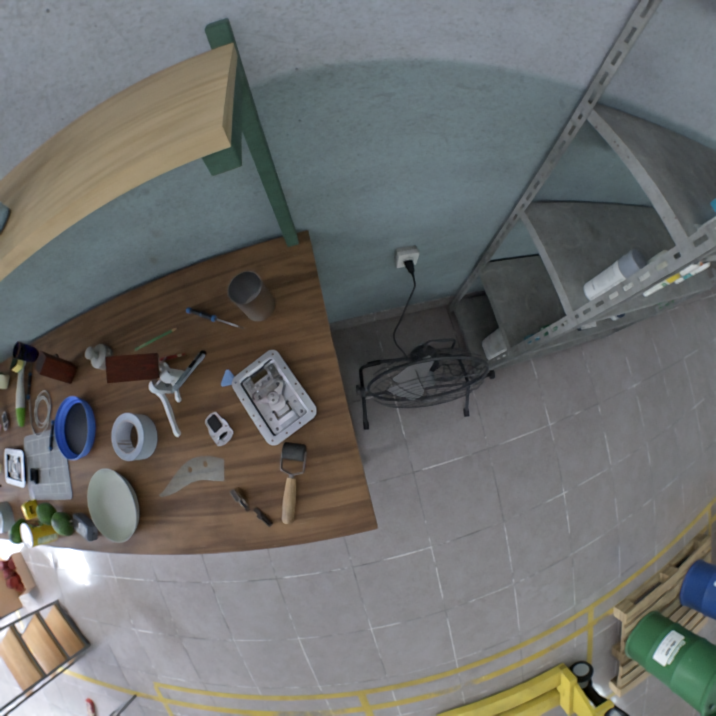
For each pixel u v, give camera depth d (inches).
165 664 41.90
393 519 51.89
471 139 19.41
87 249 18.47
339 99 14.49
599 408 55.44
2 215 5.68
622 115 13.66
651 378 56.58
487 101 15.49
